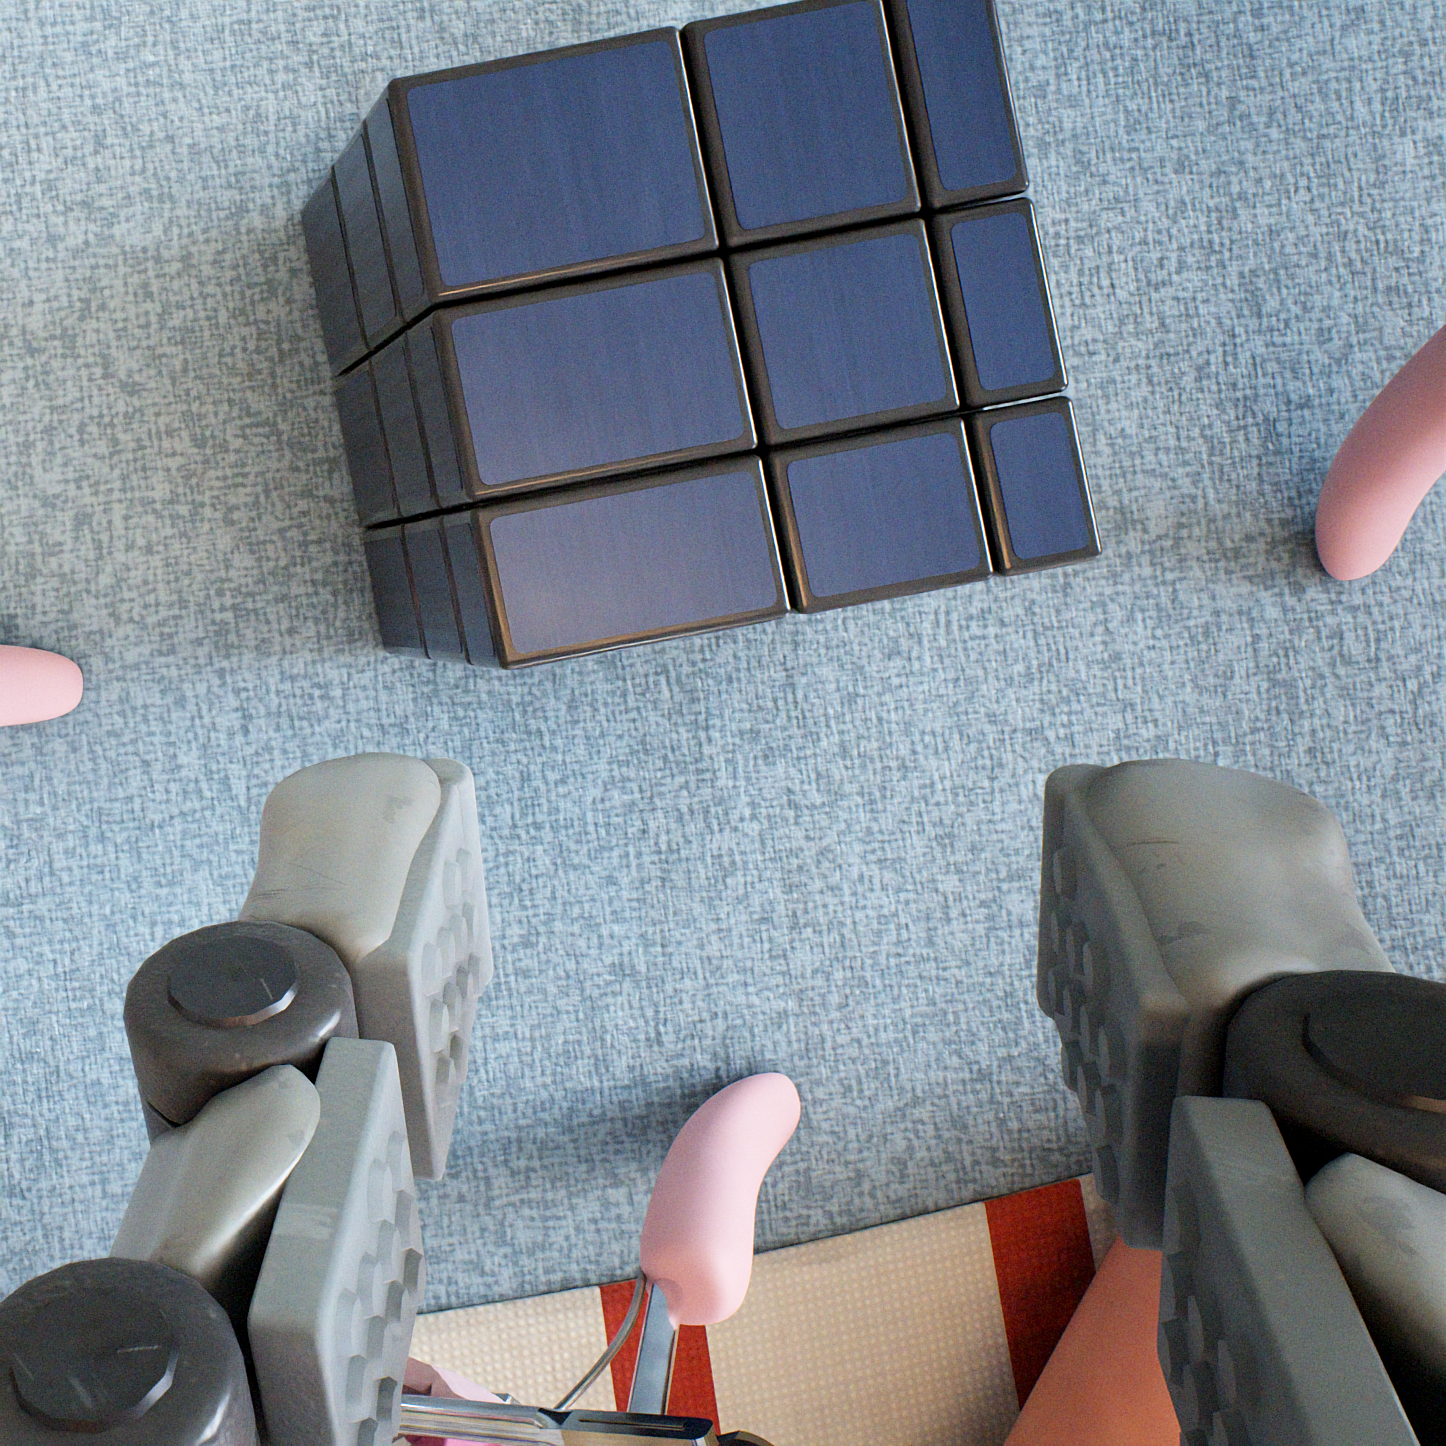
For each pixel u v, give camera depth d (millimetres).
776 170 172
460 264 172
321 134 229
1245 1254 78
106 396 228
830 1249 227
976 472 173
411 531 199
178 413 228
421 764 120
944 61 173
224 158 229
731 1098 218
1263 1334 75
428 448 185
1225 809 101
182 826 228
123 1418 78
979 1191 229
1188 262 231
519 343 172
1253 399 231
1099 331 231
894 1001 229
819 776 229
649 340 172
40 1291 86
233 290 229
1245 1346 77
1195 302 231
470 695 228
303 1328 83
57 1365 81
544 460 172
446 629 191
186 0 229
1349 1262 77
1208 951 93
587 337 172
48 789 227
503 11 230
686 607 172
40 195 229
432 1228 227
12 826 227
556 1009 228
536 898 228
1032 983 229
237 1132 94
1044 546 172
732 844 229
